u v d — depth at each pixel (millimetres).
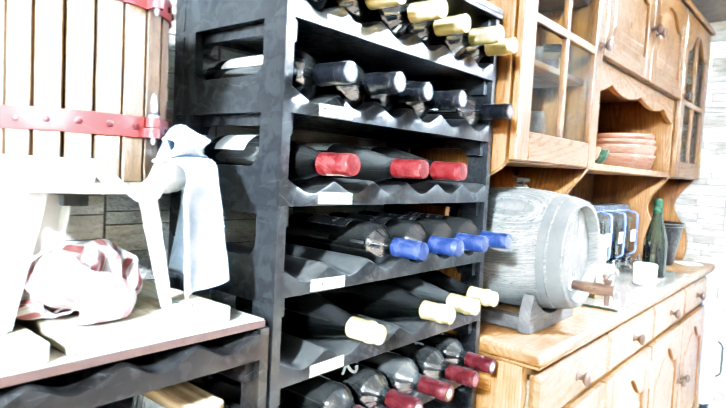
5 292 575
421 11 887
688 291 2331
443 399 978
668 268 2436
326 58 1079
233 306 1091
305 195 796
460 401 1238
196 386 809
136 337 639
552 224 1268
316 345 864
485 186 1195
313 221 1029
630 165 2157
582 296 1378
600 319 1468
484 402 1239
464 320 1169
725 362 2738
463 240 1053
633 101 2400
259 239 785
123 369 611
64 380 607
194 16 884
